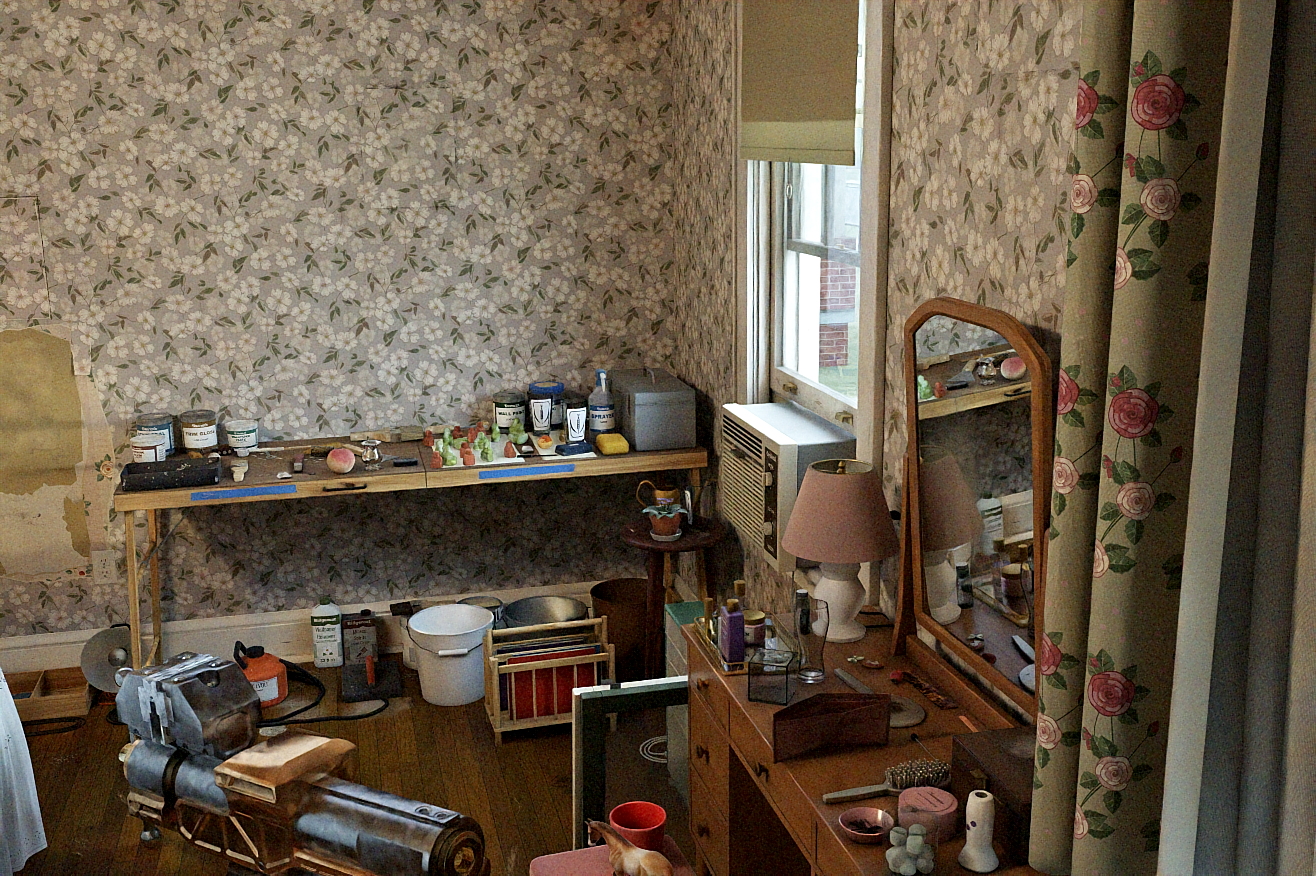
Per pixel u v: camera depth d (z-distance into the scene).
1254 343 1.599
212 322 4.340
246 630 4.570
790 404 3.685
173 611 4.515
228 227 4.288
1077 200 1.622
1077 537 1.701
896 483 2.915
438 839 2.700
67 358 4.256
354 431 4.531
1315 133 1.475
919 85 2.668
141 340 4.299
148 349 4.310
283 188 4.303
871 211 2.898
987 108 2.403
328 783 2.945
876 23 2.805
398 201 4.400
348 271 4.410
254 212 4.298
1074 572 1.712
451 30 4.322
